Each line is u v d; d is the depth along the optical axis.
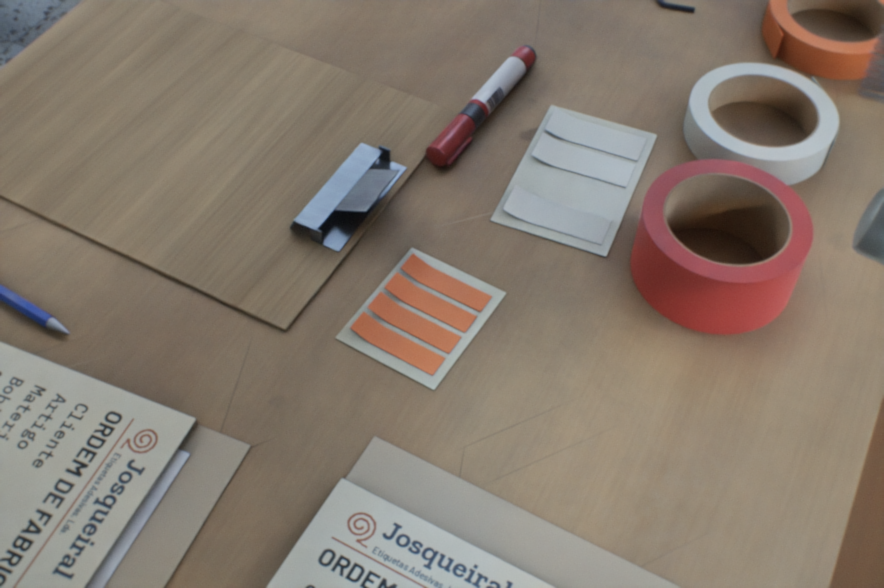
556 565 0.565
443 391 0.636
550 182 0.746
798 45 0.816
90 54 0.829
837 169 0.759
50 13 2.337
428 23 0.862
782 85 0.784
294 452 0.608
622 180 0.747
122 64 0.821
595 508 0.587
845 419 0.625
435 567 0.557
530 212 0.727
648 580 0.560
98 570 0.560
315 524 0.572
